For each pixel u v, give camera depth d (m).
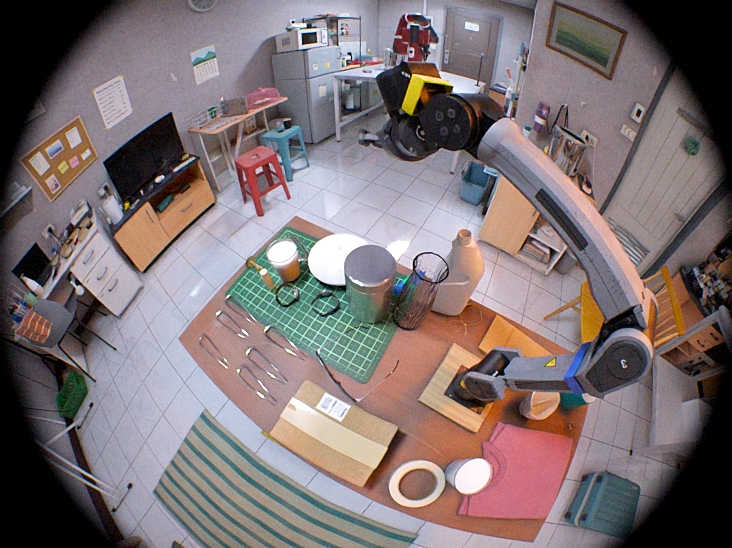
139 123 1.141
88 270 0.904
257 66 1.843
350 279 0.481
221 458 0.881
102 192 1.070
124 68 0.693
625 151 0.805
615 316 0.136
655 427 0.546
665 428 0.497
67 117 0.499
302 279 0.671
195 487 0.725
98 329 1.201
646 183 0.832
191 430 0.941
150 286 1.500
